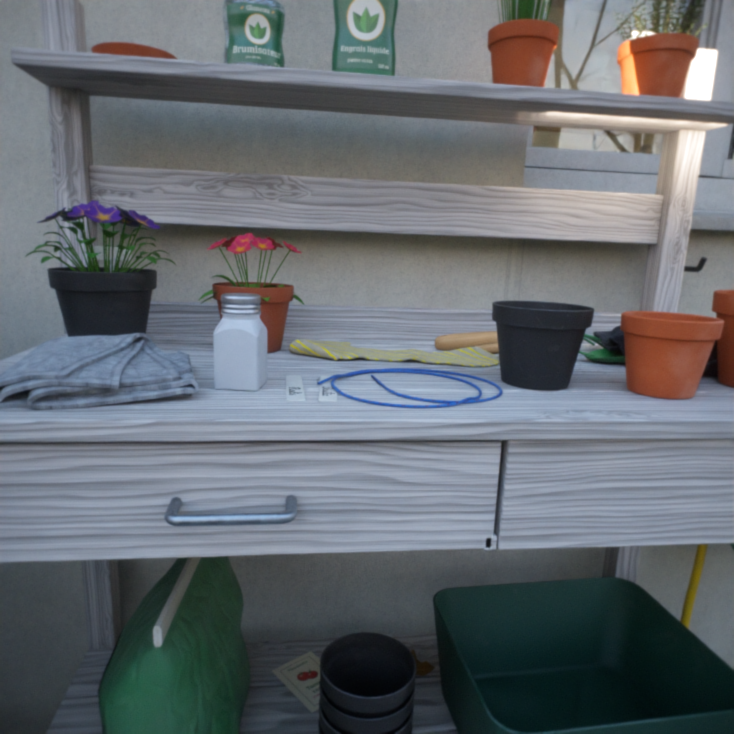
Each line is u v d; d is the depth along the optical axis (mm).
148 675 628
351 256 1019
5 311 970
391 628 1195
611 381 710
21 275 961
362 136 978
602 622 1013
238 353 588
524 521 566
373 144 983
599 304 1095
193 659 671
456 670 826
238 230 987
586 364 813
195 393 581
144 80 773
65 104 830
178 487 516
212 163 959
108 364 566
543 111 859
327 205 921
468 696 779
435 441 539
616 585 1007
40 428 482
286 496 530
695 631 1292
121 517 516
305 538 542
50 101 827
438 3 947
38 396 503
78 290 711
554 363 636
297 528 539
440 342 872
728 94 1211
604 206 976
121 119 928
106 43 751
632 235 993
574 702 933
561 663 1007
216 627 757
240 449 515
